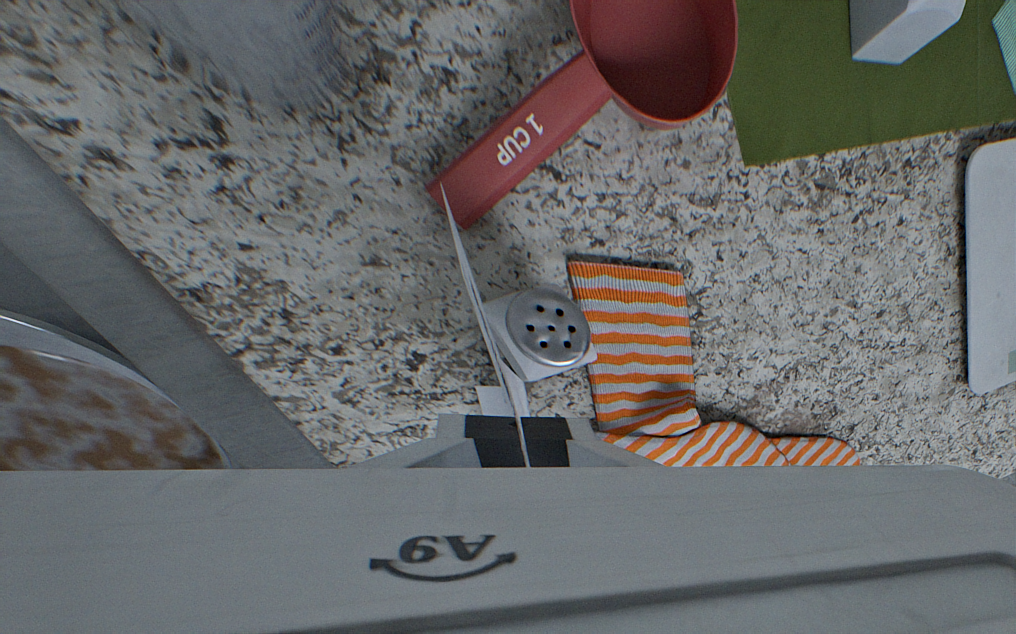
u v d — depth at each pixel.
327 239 0.257
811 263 0.385
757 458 0.423
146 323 0.240
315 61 0.204
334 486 0.060
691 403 0.359
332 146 0.244
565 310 0.247
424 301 0.286
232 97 0.223
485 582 0.052
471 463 0.097
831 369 0.437
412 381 0.301
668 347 0.355
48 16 0.194
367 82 0.240
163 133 0.219
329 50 0.206
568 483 0.071
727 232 0.346
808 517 0.077
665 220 0.325
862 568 0.069
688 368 0.369
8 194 0.206
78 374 0.363
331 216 0.254
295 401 0.280
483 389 0.318
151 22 0.177
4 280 0.332
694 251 0.342
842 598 0.066
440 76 0.250
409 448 0.087
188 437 0.405
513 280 0.302
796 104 0.330
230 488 0.056
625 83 0.281
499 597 0.051
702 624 0.057
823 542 0.072
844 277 0.403
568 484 0.071
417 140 0.256
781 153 0.339
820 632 0.060
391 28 0.236
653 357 0.354
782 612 0.061
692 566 0.061
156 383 0.252
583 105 0.252
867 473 0.095
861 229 0.391
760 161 0.335
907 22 0.300
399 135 0.252
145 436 0.394
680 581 0.059
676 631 0.055
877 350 0.451
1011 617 0.066
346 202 0.254
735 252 0.355
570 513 0.065
